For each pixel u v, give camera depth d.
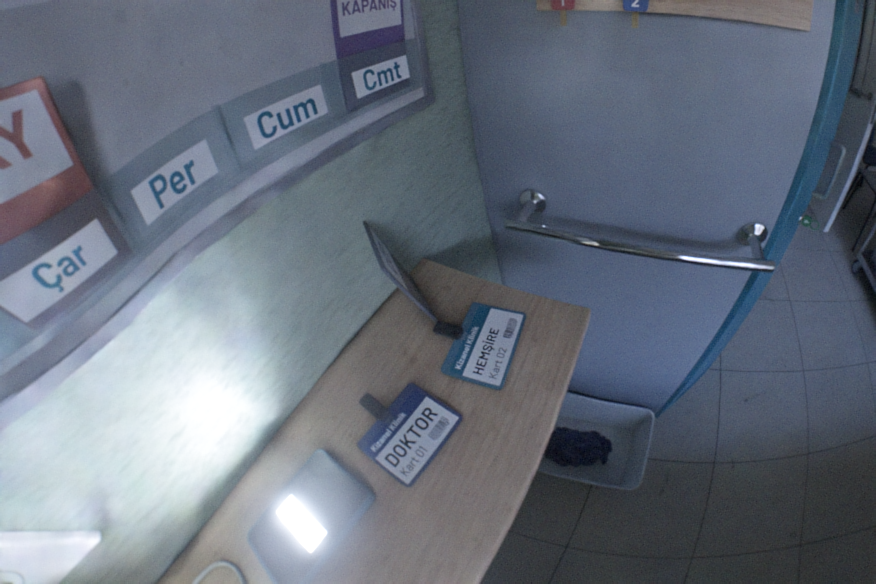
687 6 0.295
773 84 0.309
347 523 0.067
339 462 0.127
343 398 0.193
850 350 0.905
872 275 1.112
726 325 0.508
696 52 0.326
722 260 0.352
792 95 0.306
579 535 0.460
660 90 0.359
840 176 1.610
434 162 0.401
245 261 0.156
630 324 0.579
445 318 0.302
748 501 0.451
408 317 0.298
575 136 0.424
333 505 0.078
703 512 0.471
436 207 0.413
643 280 0.508
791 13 0.259
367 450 0.148
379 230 0.311
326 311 0.234
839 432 0.549
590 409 0.851
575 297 0.588
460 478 0.147
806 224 0.541
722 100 0.339
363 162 0.285
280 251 0.191
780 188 0.358
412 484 0.130
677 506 0.526
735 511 0.428
